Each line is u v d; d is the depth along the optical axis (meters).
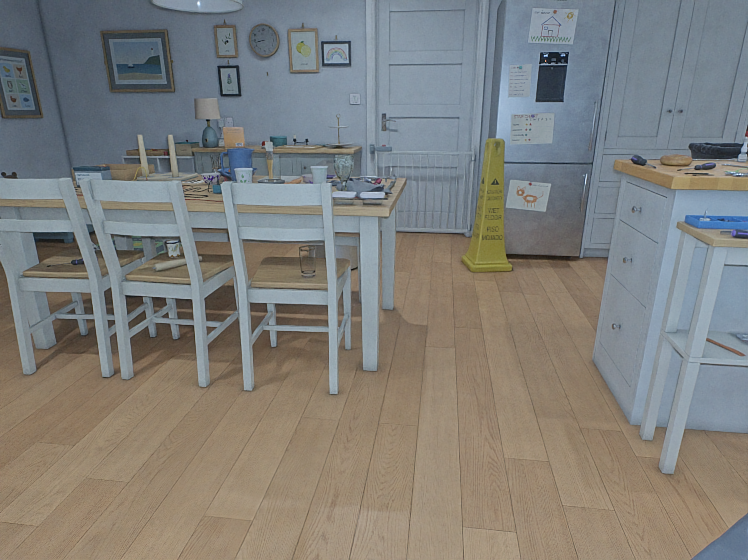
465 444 1.727
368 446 1.717
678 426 1.528
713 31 3.303
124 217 2.147
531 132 3.554
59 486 1.535
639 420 1.825
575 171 3.601
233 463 1.635
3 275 3.493
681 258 1.529
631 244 1.897
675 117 3.493
